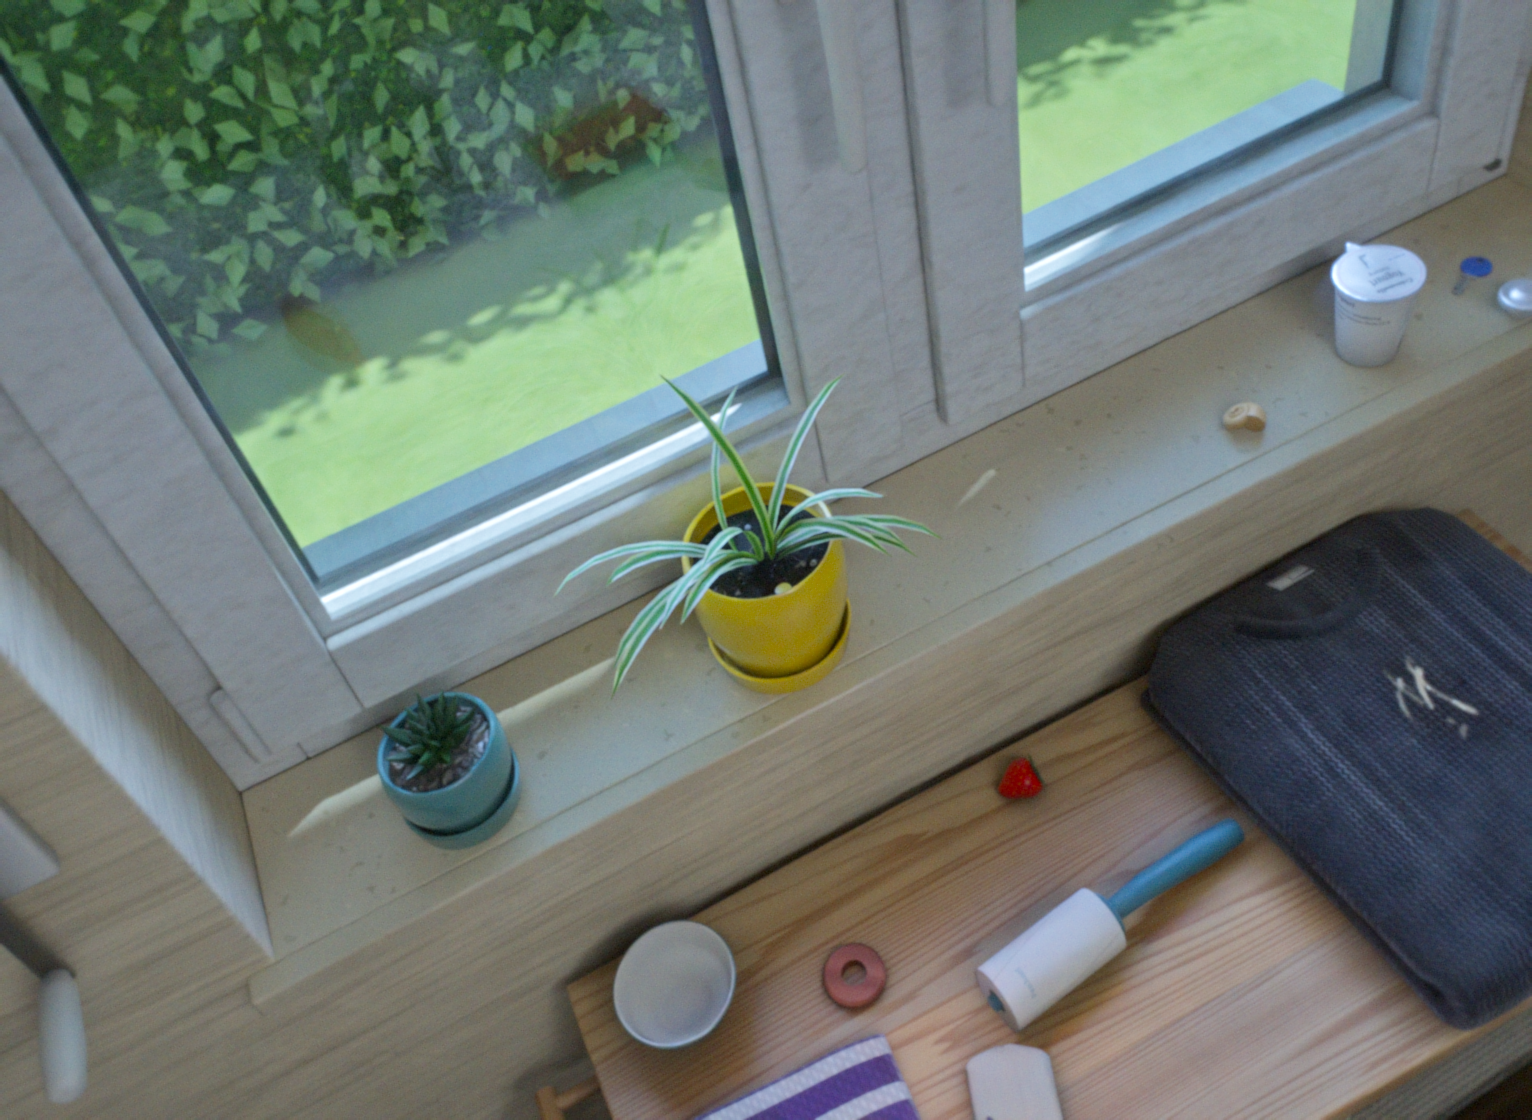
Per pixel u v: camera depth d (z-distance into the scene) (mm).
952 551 1102
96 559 900
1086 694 1221
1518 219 1234
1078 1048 1006
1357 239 1242
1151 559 1137
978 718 1172
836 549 984
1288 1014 996
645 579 1120
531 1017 1153
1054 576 1067
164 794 897
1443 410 1184
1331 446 1105
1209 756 1084
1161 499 1099
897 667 1039
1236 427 1120
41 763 787
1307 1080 966
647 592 1160
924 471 1165
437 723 970
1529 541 1392
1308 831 1022
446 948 1049
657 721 1045
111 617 930
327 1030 1046
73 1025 815
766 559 1000
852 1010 1053
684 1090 1037
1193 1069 983
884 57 923
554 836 996
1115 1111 974
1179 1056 991
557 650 1109
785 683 1024
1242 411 1119
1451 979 936
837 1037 1042
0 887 809
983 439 1177
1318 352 1173
